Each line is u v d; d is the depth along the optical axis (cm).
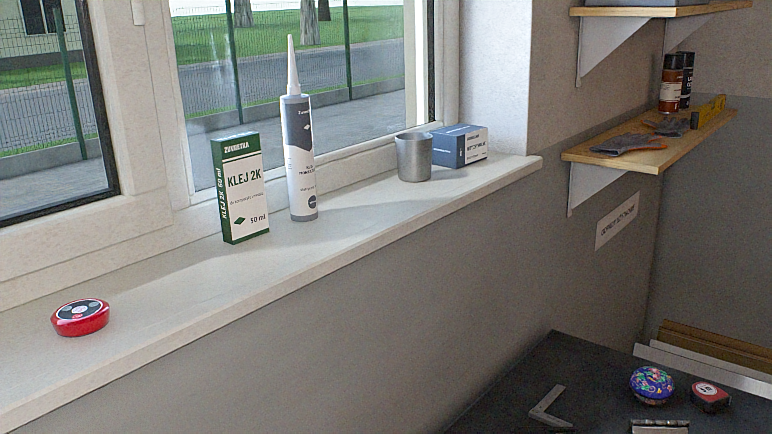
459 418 136.8
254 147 97.0
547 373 151.7
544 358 158.0
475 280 136.2
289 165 103.9
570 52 151.4
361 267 103.9
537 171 149.8
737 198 225.7
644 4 139.1
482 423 134.9
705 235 237.1
